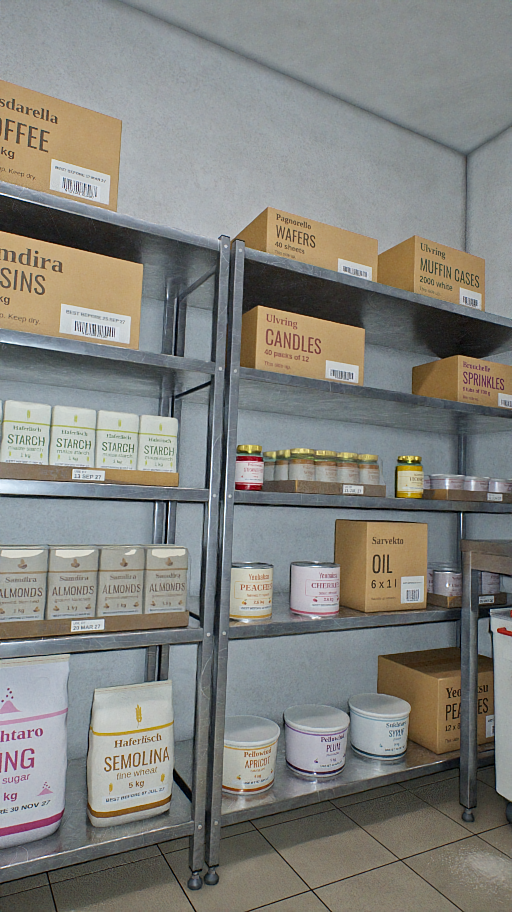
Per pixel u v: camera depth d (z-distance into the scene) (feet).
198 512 6.819
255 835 5.668
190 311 6.905
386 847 5.553
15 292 4.517
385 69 7.572
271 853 5.387
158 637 4.824
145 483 4.954
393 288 6.260
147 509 6.528
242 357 5.796
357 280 6.030
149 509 6.539
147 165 6.744
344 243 6.088
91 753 4.809
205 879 4.934
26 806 4.467
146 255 5.433
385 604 6.129
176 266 5.663
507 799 6.012
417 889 4.958
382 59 7.404
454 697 6.544
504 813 6.260
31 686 4.616
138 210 6.663
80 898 4.688
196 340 6.922
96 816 4.720
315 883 4.985
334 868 5.201
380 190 8.430
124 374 5.343
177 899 4.720
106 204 4.865
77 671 6.079
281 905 4.696
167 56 6.938
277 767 5.927
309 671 7.428
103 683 6.198
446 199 9.070
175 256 5.430
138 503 6.483
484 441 8.617
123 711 4.881
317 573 5.713
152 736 4.930
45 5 6.284
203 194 7.068
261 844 5.523
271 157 7.565
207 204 7.087
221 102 7.255
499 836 5.814
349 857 5.372
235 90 7.360
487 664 7.132
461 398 6.813
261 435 7.276
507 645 5.988
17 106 4.579
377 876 5.111
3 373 5.507
